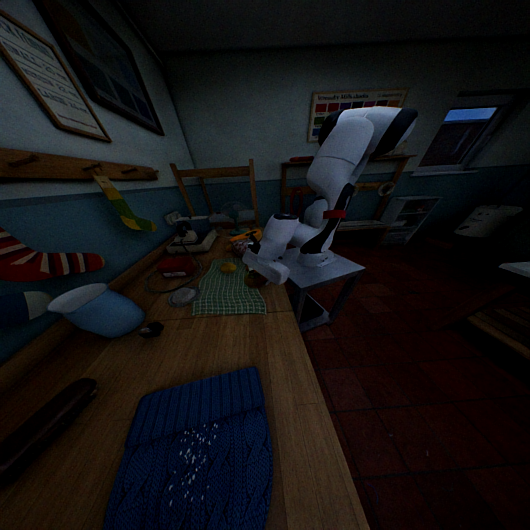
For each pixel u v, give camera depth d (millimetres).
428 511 527
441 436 672
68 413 256
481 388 810
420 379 859
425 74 1304
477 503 535
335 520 175
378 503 544
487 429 683
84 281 490
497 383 825
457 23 1056
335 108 1410
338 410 765
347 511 179
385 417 733
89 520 183
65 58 516
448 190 2043
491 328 886
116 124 694
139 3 829
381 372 900
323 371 920
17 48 398
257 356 342
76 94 530
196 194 1633
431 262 1930
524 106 1497
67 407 254
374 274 1768
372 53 1209
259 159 1664
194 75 1232
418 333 1102
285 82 1288
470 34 1150
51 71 466
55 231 433
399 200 1948
